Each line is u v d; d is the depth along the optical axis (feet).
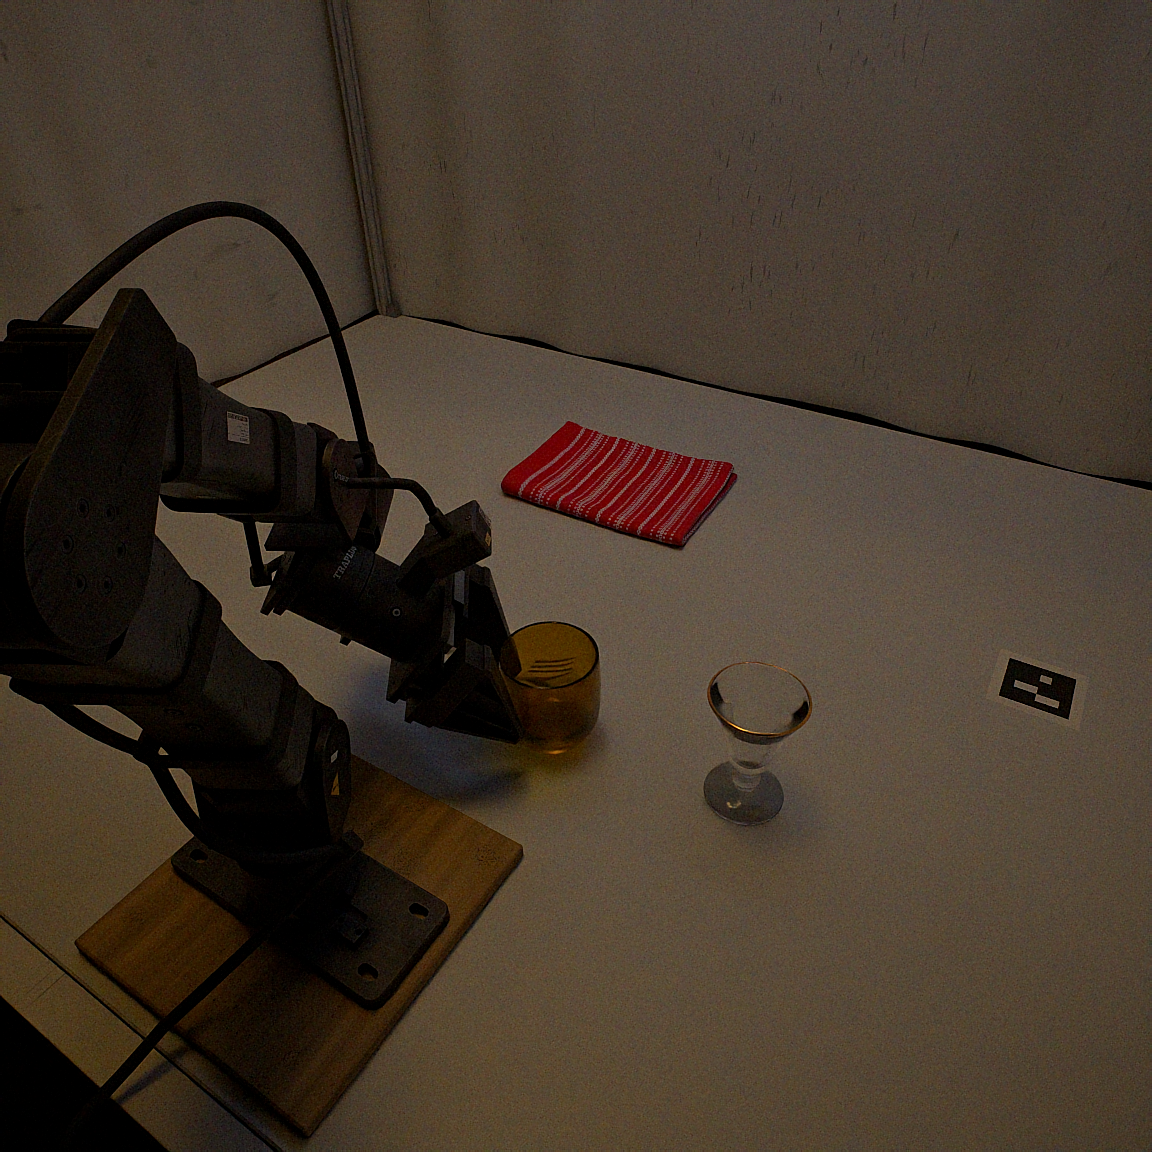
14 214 3.049
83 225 3.296
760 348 3.744
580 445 3.414
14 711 2.327
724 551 2.891
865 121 3.077
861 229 3.284
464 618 1.922
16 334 1.026
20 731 2.268
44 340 1.041
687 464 3.264
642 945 1.769
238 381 4.046
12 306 3.158
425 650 1.852
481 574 2.123
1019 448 3.396
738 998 1.679
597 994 1.688
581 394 3.890
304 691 1.517
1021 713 2.280
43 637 0.814
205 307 3.866
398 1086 1.557
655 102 3.416
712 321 3.791
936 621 2.587
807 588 2.723
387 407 3.805
